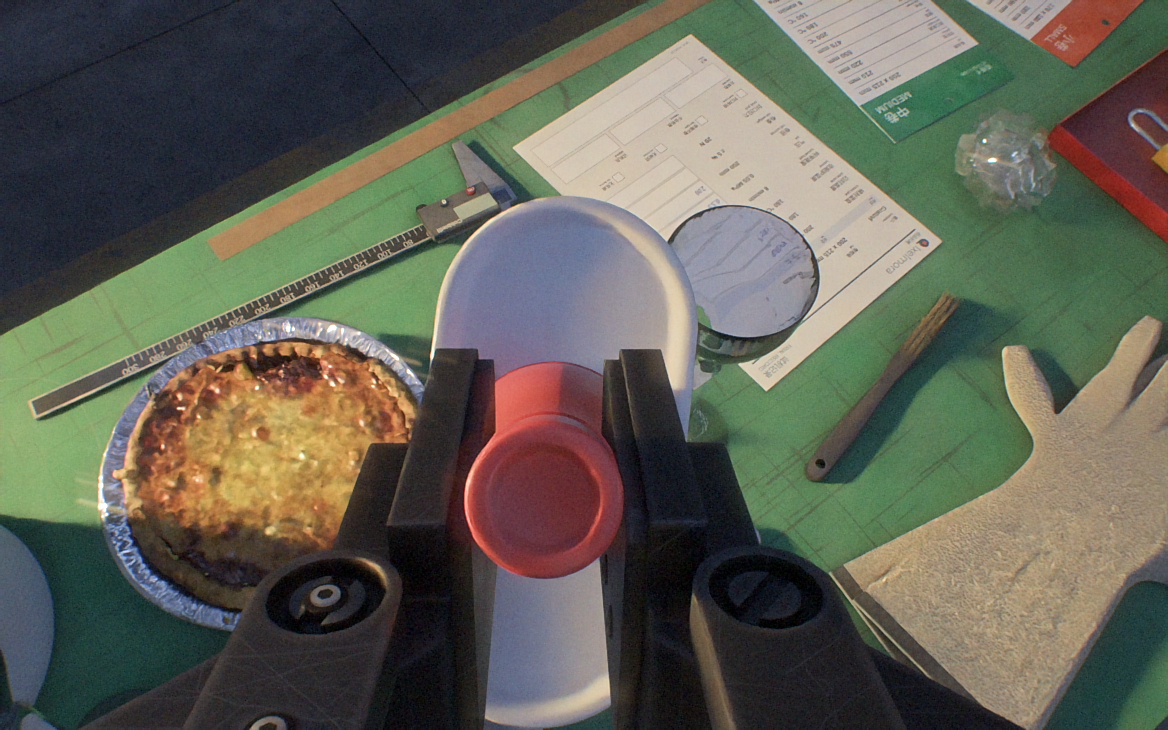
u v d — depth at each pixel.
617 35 0.818
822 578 0.076
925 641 0.573
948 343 0.692
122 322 0.667
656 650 0.077
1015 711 0.557
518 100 0.779
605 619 0.109
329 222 0.714
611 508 0.067
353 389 0.616
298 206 0.719
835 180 0.756
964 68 0.820
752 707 0.063
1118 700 0.580
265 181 1.703
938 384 0.676
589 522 0.067
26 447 0.621
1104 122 0.799
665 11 0.835
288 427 0.603
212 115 1.767
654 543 0.079
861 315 0.700
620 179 0.746
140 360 0.649
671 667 0.076
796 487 0.634
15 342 0.655
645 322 0.178
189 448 0.592
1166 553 0.607
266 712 0.061
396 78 1.831
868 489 0.636
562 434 0.067
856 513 0.628
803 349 0.683
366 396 0.615
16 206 1.652
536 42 1.893
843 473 0.641
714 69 0.805
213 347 0.630
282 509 0.577
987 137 0.786
